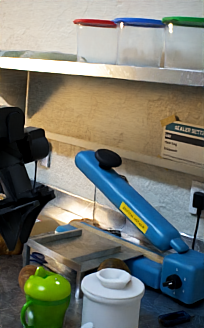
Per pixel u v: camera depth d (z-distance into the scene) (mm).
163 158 1342
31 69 1350
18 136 980
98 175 1196
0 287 1041
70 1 1589
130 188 1174
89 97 1551
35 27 1733
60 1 1626
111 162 1182
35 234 1382
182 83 986
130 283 879
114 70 1121
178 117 1304
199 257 1043
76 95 1595
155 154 1369
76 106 1598
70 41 1601
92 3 1516
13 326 890
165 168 1338
